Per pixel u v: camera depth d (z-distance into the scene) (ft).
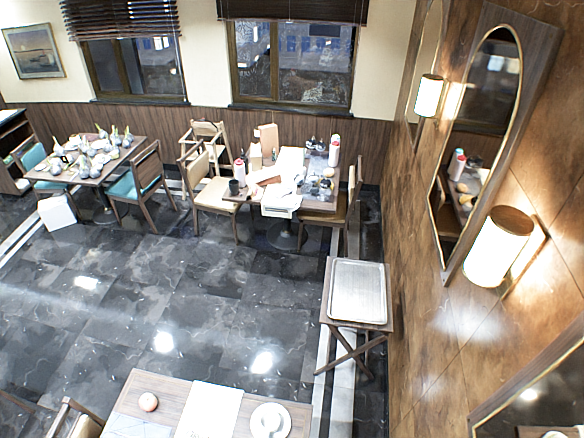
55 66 11.262
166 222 11.282
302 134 11.746
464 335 3.633
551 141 2.405
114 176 13.447
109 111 12.294
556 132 2.343
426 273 5.446
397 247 8.058
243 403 4.615
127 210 11.673
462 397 3.388
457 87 4.797
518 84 2.814
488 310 3.165
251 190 8.278
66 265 9.646
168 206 11.954
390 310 5.963
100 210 11.583
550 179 2.391
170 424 4.331
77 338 7.806
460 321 3.807
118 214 10.801
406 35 9.072
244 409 4.549
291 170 9.368
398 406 5.852
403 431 5.260
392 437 5.852
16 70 11.502
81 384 6.920
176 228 11.059
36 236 10.583
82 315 8.333
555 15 2.337
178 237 10.730
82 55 11.048
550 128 2.426
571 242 2.073
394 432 5.786
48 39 10.557
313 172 8.543
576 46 2.088
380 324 5.739
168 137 12.709
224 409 4.534
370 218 11.641
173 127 12.371
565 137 2.226
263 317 8.534
